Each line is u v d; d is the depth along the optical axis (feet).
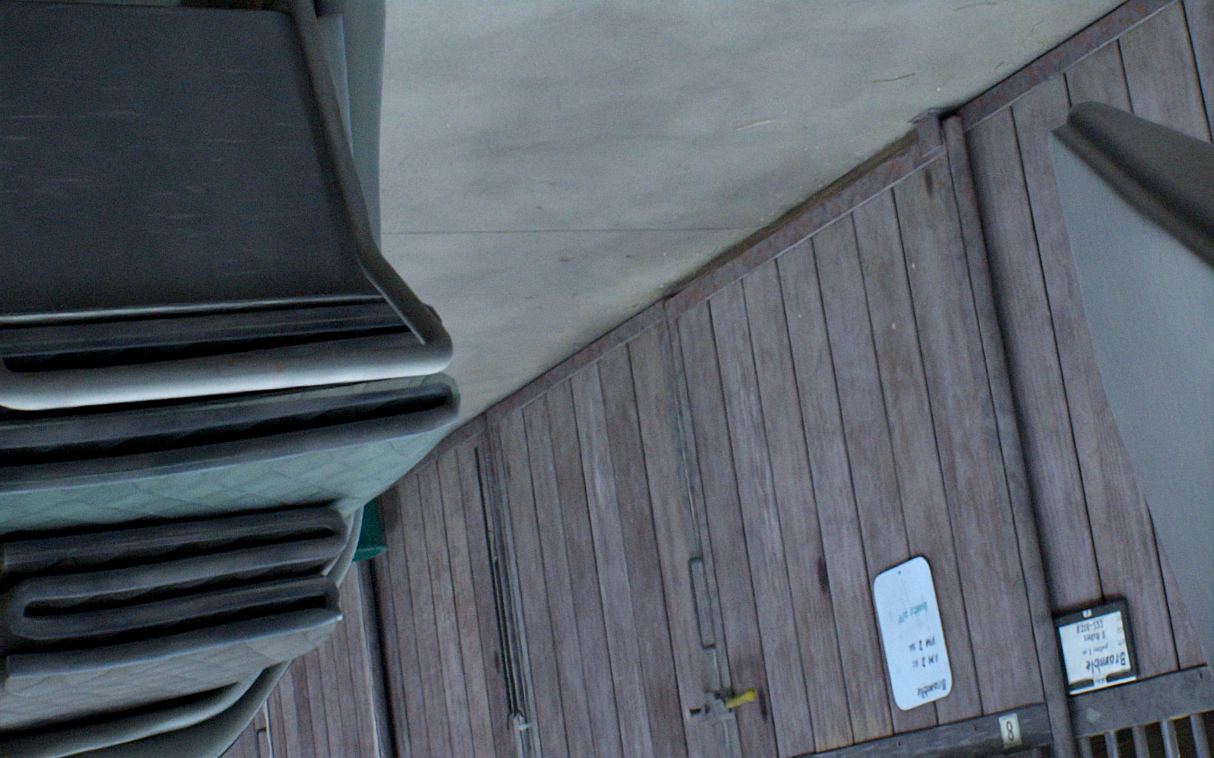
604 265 14.701
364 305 5.694
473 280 14.118
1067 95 12.093
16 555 5.245
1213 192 0.205
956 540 12.809
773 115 12.061
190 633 5.580
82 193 5.343
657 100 11.187
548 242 13.627
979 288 12.555
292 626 5.823
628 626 16.910
